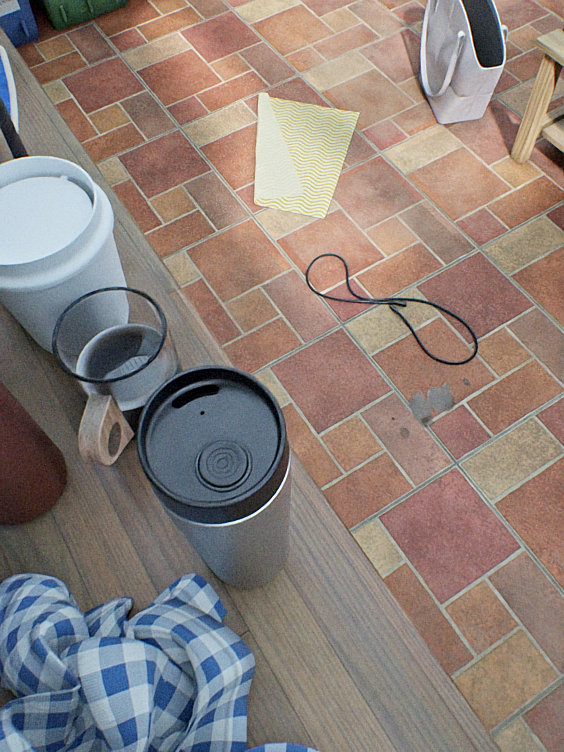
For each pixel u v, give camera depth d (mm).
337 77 2137
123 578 465
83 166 674
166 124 2058
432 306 1675
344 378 1580
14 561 474
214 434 307
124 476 504
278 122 2038
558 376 1559
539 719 1207
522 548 1363
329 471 1464
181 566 468
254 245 1798
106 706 360
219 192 1902
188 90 2135
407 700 420
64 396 541
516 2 2298
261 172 1919
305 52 2208
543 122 1826
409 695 421
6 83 741
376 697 421
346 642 438
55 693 364
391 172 1914
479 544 1370
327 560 466
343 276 1733
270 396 307
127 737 356
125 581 464
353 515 1412
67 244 446
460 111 1940
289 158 1955
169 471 299
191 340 563
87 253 462
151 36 2287
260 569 410
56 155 684
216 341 562
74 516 489
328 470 1465
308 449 1492
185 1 2385
